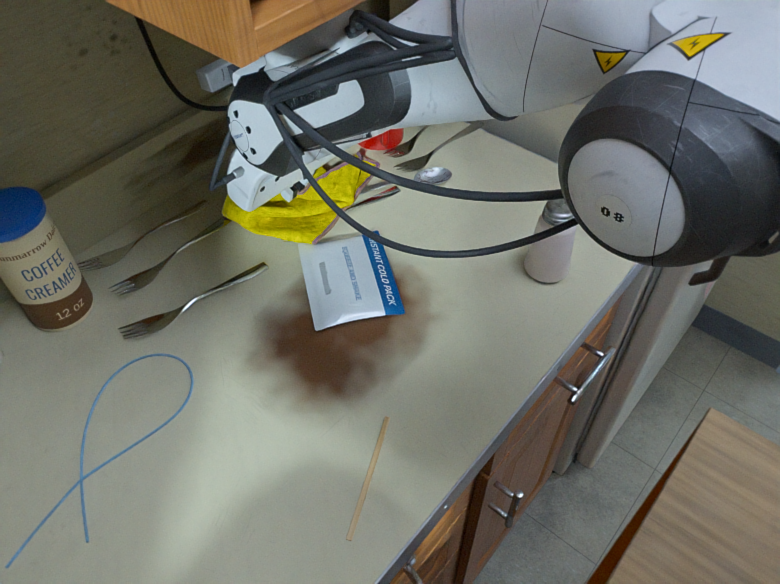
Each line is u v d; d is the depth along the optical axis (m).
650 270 1.029
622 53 0.360
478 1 0.402
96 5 0.738
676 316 1.187
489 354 0.750
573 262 0.844
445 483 0.647
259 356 0.751
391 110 0.468
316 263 0.825
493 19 0.393
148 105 0.857
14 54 0.695
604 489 1.592
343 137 0.519
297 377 0.732
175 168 0.918
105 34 0.763
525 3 0.372
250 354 0.753
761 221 0.301
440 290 0.815
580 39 0.360
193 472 0.658
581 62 0.372
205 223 0.901
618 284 0.819
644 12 0.348
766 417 1.717
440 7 0.434
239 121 0.597
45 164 0.785
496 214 0.906
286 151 0.581
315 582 0.586
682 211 0.303
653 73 0.312
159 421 0.696
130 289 0.811
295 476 0.654
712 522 0.673
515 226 0.890
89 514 0.630
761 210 0.297
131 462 0.665
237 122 0.600
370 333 0.772
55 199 0.796
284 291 0.817
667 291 1.029
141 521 0.625
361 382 0.726
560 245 0.771
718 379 1.797
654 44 0.357
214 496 0.641
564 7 0.355
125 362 0.748
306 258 0.837
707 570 0.641
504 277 0.828
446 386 0.722
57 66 0.738
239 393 0.719
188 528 0.620
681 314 1.266
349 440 0.679
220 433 0.686
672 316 1.112
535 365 0.739
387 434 0.684
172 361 0.748
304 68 0.577
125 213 0.889
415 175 0.949
